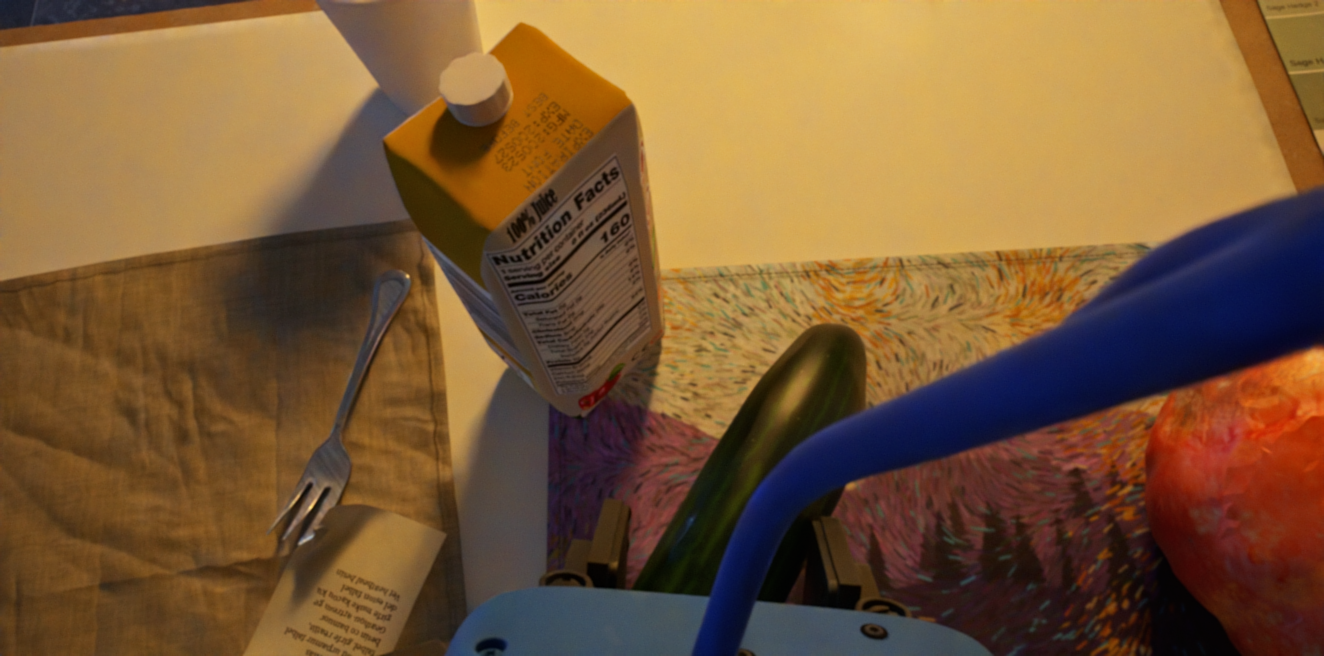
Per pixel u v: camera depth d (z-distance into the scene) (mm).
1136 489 416
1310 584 318
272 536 441
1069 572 405
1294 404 334
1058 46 513
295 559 430
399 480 447
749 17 539
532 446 449
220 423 466
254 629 425
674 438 443
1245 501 331
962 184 485
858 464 69
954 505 420
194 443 463
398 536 436
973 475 424
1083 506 415
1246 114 486
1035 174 484
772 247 480
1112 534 409
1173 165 479
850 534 419
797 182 494
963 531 415
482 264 293
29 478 464
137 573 440
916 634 166
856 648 160
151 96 554
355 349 476
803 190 492
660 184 500
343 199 514
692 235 486
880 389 444
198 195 523
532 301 319
